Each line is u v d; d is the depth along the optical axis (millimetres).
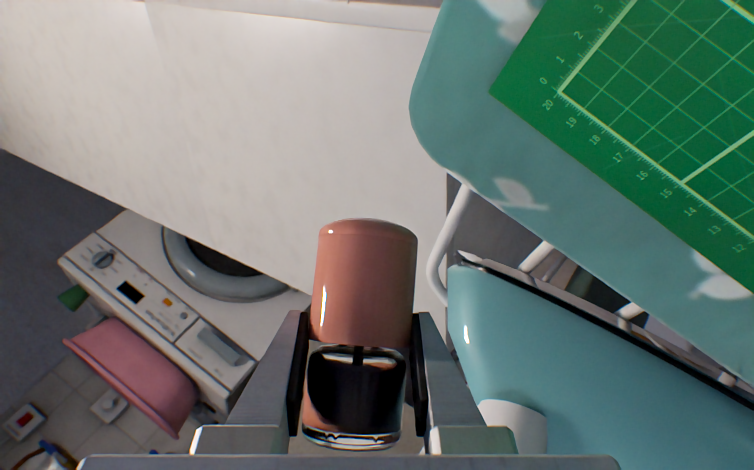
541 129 189
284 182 572
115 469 88
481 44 183
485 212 527
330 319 141
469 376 262
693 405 238
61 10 677
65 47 720
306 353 151
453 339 270
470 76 195
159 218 810
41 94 847
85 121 798
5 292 1897
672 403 239
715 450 228
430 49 198
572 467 93
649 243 199
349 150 487
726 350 213
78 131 831
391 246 143
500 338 262
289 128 522
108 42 646
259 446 109
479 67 190
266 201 611
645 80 156
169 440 1775
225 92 556
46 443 1640
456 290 282
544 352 255
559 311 266
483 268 287
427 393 128
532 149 201
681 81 150
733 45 137
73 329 1888
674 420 235
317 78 466
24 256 1974
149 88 642
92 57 688
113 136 766
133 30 601
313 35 445
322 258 147
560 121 182
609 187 192
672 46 146
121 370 1367
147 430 1774
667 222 185
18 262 1959
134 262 1479
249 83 525
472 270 287
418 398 131
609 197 195
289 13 446
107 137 779
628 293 223
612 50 156
